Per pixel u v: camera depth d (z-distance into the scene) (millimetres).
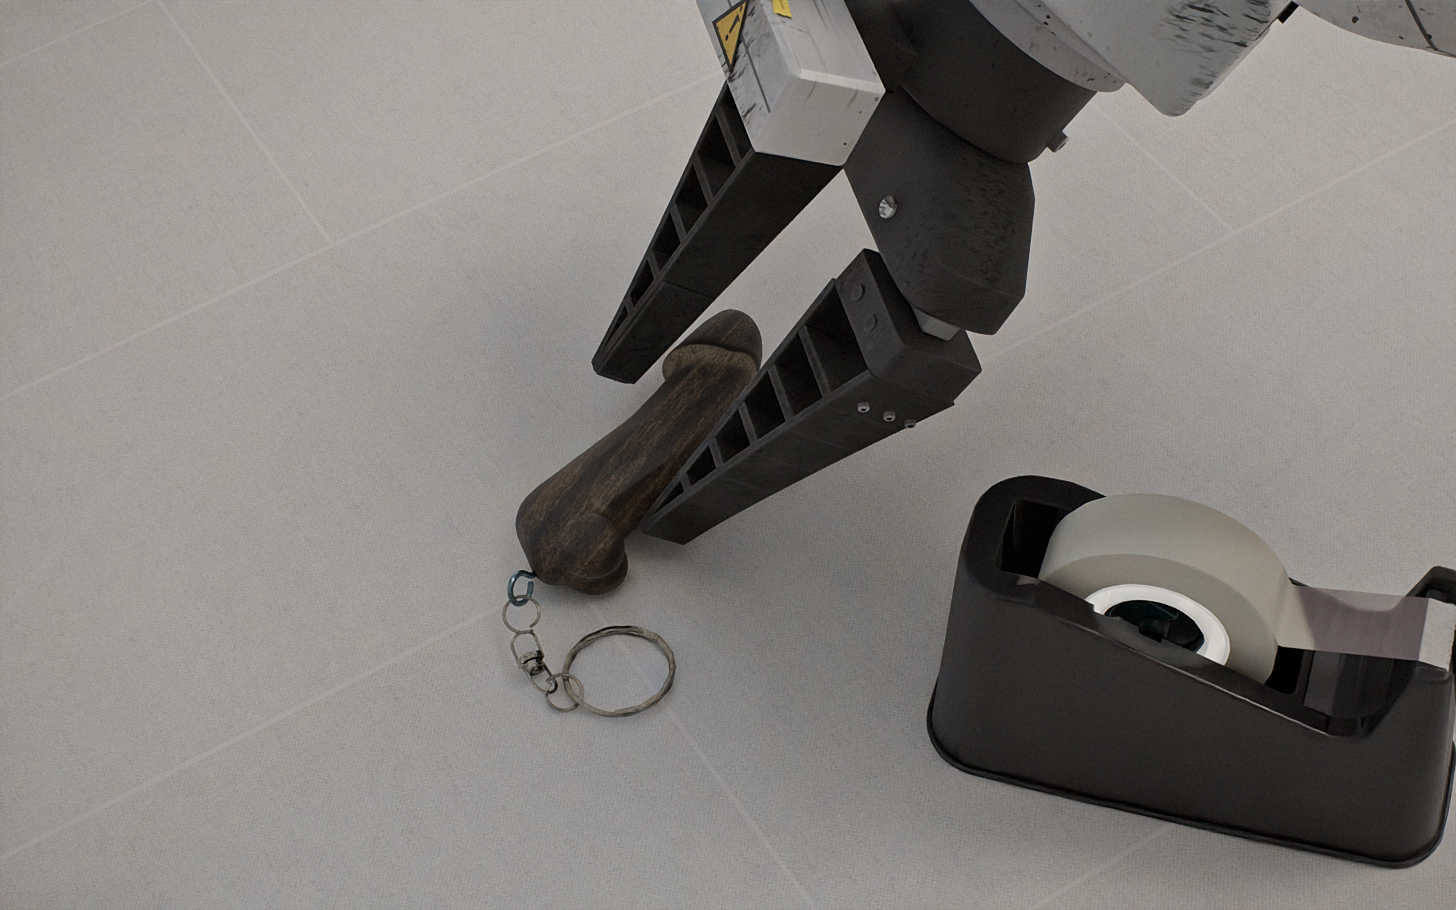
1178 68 524
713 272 685
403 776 630
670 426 670
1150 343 715
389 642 659
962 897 596
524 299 743
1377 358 706
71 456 712
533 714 640
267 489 699
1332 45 801
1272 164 764
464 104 806
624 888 603
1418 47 382
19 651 664
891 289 599
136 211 782
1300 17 812
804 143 553
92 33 847
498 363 726
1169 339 716
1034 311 727
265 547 684
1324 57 797
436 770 630
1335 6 384
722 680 644
